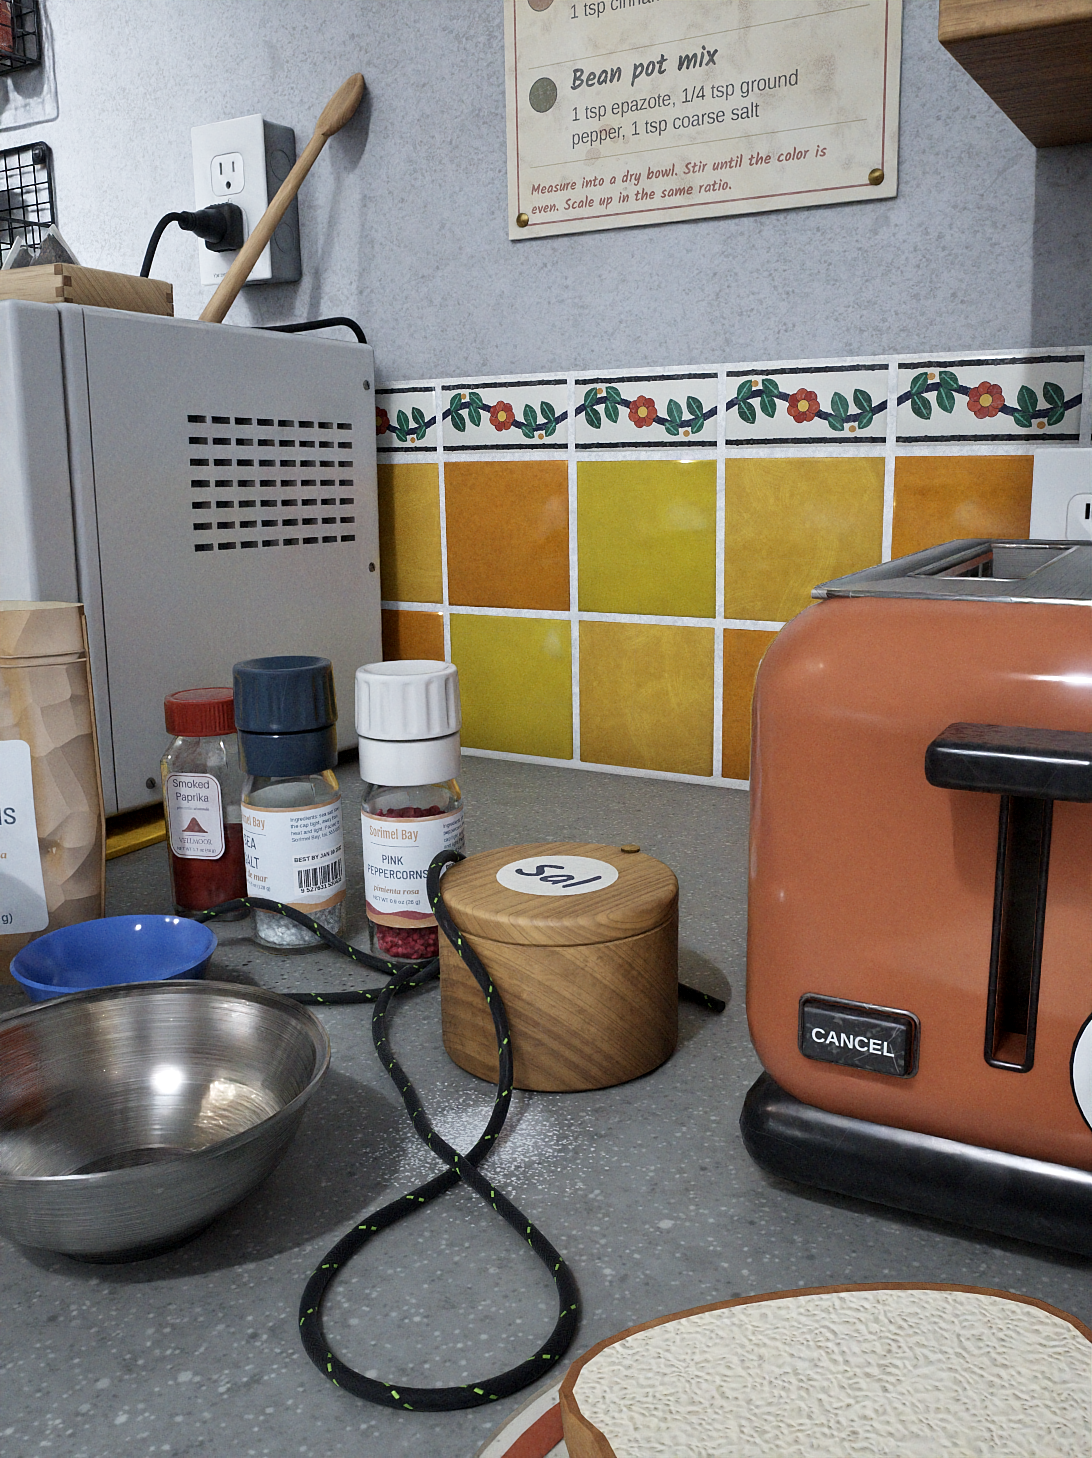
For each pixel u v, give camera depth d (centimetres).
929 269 74.2
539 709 92.8
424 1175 40.3
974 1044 33.3
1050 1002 32.1
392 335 94.3
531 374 88.0
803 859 34.7
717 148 78.7
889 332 76.0
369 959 55.5
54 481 68.5
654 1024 46.2
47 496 68.2
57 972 51.9
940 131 72.3
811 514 79.6
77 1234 32.9
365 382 90.1
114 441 71.7
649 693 88.0
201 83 98.8
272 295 99.3
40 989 47.2
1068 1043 32.1
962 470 74.5
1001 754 28.6
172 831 61.9
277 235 94.6
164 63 100.3
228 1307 34.0
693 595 84.8
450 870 49.0
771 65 76.0
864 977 34.4
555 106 83.7
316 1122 43.6
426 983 55.0
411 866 54.9
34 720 53.0
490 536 92.1
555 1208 38.4
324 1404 30.5
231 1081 42.1
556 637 90.9
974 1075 33.5
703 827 77.0
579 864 49.2
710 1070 46.8
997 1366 24.7
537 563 90.5
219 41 97.1
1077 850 31.1
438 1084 46.1
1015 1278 34.6
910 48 72.2
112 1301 34.3
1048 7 48.8
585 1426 24.0
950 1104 34.1
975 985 33.0
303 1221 37.9
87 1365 31.9
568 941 43.8
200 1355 32.2
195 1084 42.3
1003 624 32.3
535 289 87.5
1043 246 70.8
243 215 94.1
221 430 78.8
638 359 84.6
